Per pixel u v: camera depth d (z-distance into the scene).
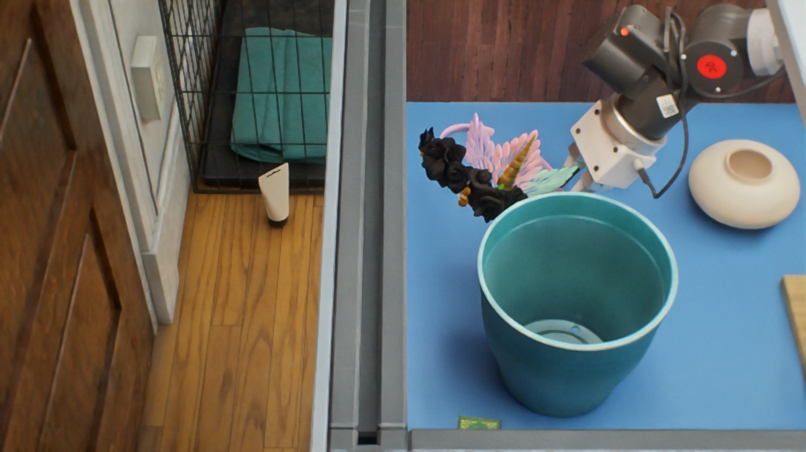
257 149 2.396
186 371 2.096
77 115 1.611
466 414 1.181
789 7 0.584
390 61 0.581
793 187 1.304
